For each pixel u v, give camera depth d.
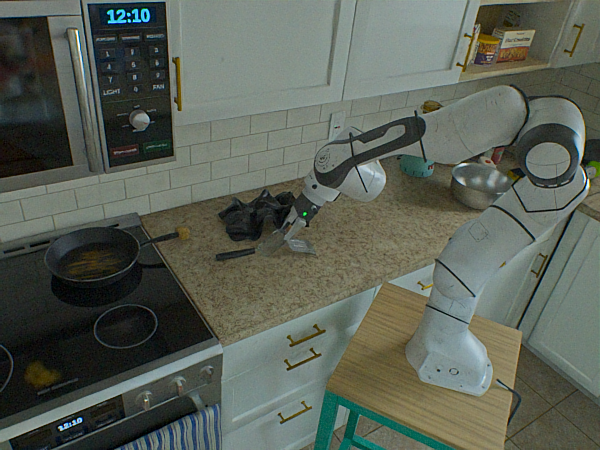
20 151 1.035
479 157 2.396
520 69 1.992
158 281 1.474
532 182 0.918
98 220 1.657
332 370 1.781
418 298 1.522
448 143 0.958
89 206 1.614
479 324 1.455
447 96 2.302
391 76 1.604
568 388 2.483
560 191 0.929
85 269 1.478
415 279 1.746
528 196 0.966
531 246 2.153
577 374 2.358
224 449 1.644
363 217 1.868
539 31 2.074
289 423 1.813
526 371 2.546
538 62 2.072
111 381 1.182
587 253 2.175
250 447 1.749
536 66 2.042
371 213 1.896
